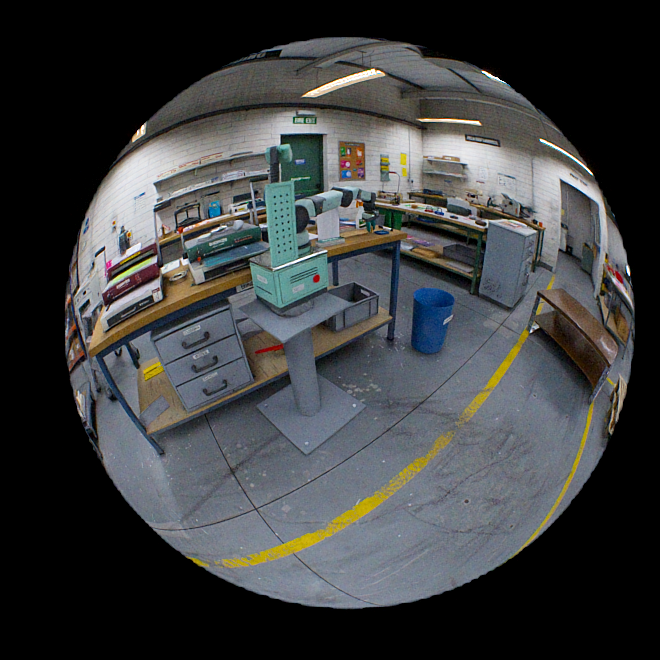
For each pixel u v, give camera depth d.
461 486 1.012
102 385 1.391
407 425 1.403
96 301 1.798
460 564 0.549
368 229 1.598
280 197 0.785
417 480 1.090
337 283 2.433
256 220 1.300
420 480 1.088
